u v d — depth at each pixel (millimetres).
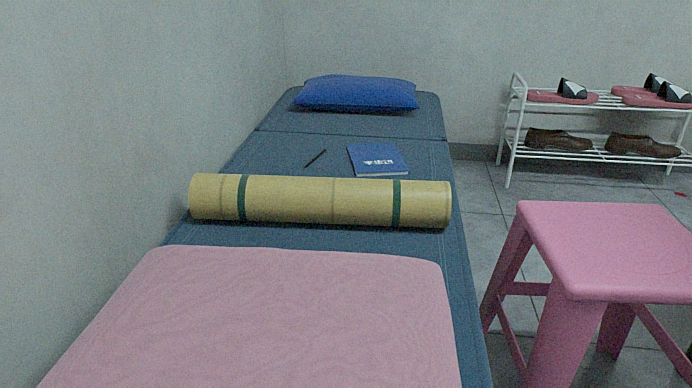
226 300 677
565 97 1711
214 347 599
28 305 666
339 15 1900
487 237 1569
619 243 790
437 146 1435
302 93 1671
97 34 774
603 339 1122
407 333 625
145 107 933
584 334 726
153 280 716
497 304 987
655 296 689
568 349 738
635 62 1848
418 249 959
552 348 739
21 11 620
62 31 695
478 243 1538
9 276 629
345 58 1976
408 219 985
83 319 788
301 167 1295
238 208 992
